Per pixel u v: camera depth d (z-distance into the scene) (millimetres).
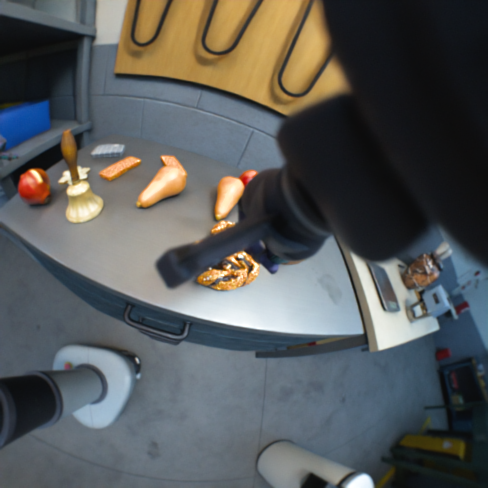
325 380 891
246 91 354
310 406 727
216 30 210
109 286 181
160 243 257
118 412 318
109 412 295
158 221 284
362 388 870
